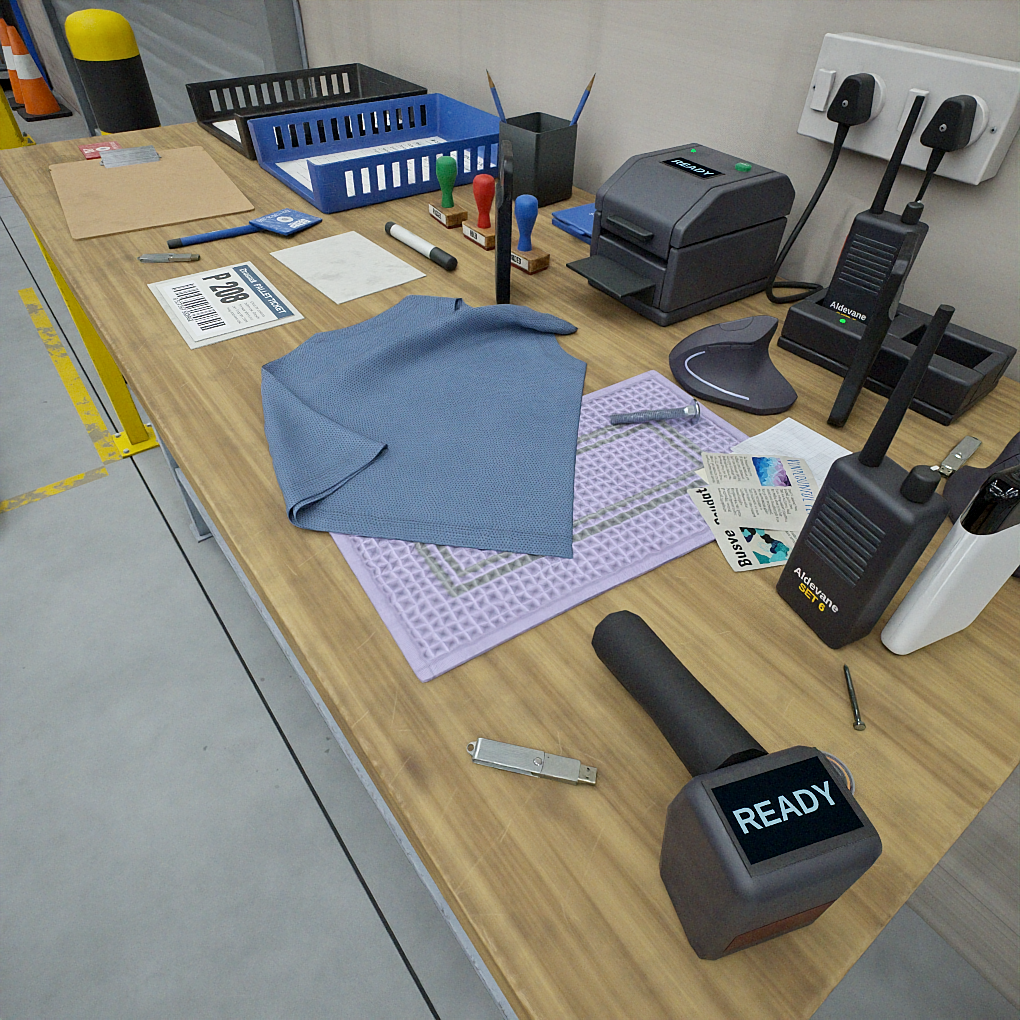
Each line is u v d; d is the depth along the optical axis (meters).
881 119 0.642
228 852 1.143
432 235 0.890
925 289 0.707
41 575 1.571
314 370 0.644
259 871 1.123
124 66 1.254
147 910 1.078
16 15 4.442
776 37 0.725
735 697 0.402
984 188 0.630
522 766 0.362
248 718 1.322
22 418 2.003
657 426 0.591
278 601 0.447
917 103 0.555
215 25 1.875
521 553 0.479
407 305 0.742
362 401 0.609
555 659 0.419
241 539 0.487
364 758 0.385
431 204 0.920
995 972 1.013
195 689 1.365
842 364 0.656
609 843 0.341
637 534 0.495
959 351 0.638
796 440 0.582
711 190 0.654
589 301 0.765
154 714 1.323
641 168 0.707
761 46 0.741
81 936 1.050
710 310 0.755
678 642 0.430
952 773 0.371
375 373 0.628
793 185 0.775
